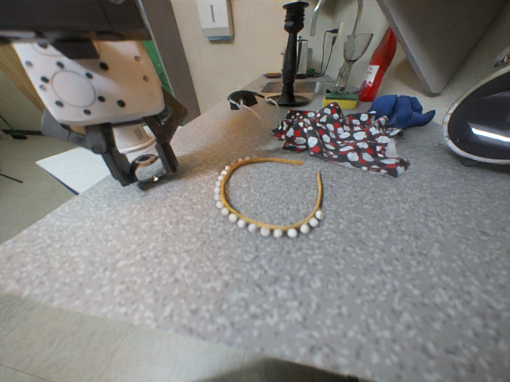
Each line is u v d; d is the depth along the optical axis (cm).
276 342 8.5
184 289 10.6
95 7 9.7
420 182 18.7
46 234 14.3
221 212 15.9
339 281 10.7
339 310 9.5
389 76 52.8
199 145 28.6
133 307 9.9
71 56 12.7
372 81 47.8
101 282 11.1
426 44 30.2
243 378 62.2
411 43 30.4
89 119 14.6
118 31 10.8
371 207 15.9
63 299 10.3
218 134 32.6
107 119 15.2
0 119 274.5
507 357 7.9
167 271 11.5
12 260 12.5
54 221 15.5
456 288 10.2
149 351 68.7
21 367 66.0
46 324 76.8
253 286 10.6
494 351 8.0
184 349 68.9
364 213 15.3
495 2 25.8
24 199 149.6
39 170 190.6
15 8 8.7
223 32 142.4
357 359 7.9
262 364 65.0
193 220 15.1
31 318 78.8
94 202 17.5
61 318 78.5
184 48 163.4
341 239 13.2
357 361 7.9
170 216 15.6
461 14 27.2
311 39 143.7
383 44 43.1
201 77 179.4
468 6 26.5
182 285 10.8
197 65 172.0
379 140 25.6
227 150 26.7
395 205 16.0
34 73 12.7
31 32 9.5
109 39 11.5
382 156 23.3
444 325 8.9
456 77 31.9
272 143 28.4
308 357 8.0
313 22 66.7
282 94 52.5
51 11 9.2
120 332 73.8
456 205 15.8
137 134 43.5
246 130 34.0
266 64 161.7
